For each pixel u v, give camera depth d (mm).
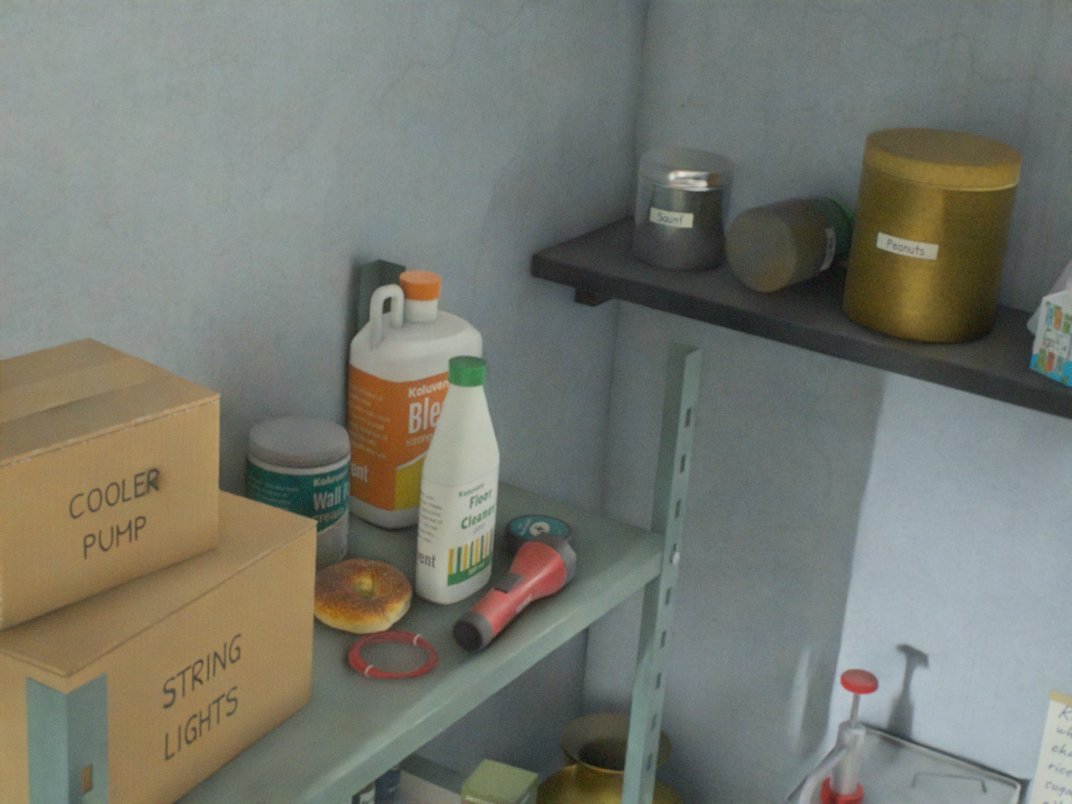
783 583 2589
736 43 2403
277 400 1992
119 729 1361
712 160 2341
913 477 2438
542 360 2460
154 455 1397
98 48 1639
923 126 2300
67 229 1664
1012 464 2360
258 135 1853
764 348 2503
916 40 2274
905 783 2445
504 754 2663
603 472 2699
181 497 1431
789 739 2655
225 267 1862
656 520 1960
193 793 1465
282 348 1976
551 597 1811
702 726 2730
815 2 2330
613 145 2473
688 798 2781
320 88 1917
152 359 1805
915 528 2457
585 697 2832
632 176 2539
